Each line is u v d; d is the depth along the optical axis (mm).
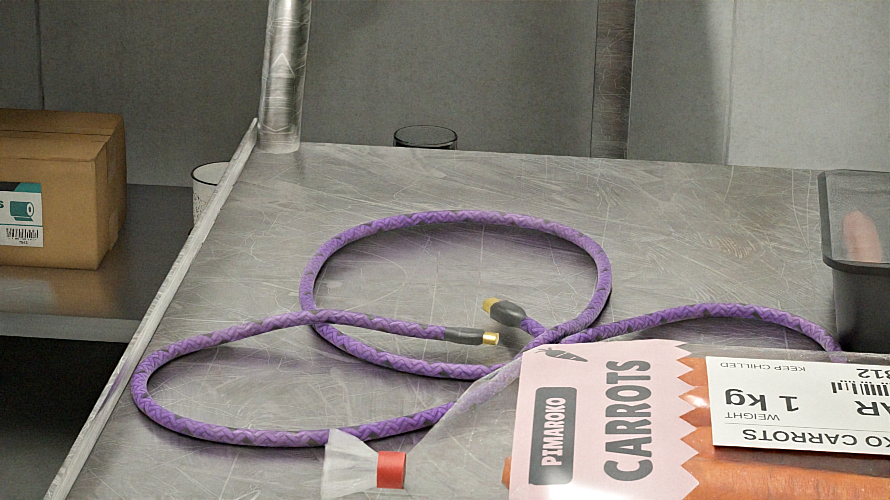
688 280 1138
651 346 911
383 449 952
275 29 1314
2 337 3110
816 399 861
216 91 3092
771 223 1217
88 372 3010
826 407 854
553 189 1258
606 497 802
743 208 1238
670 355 899
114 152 2808
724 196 1255
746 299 1117
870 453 820
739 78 3019
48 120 2833
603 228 1204
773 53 3003
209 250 1159
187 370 1021
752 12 2986
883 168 3045
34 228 2735
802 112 3028
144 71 3091
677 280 1138
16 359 3043
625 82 2418
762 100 3027
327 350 1046
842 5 2972
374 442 958
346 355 1041
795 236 1200
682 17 2997
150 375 1015
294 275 1130
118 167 2840
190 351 1036
